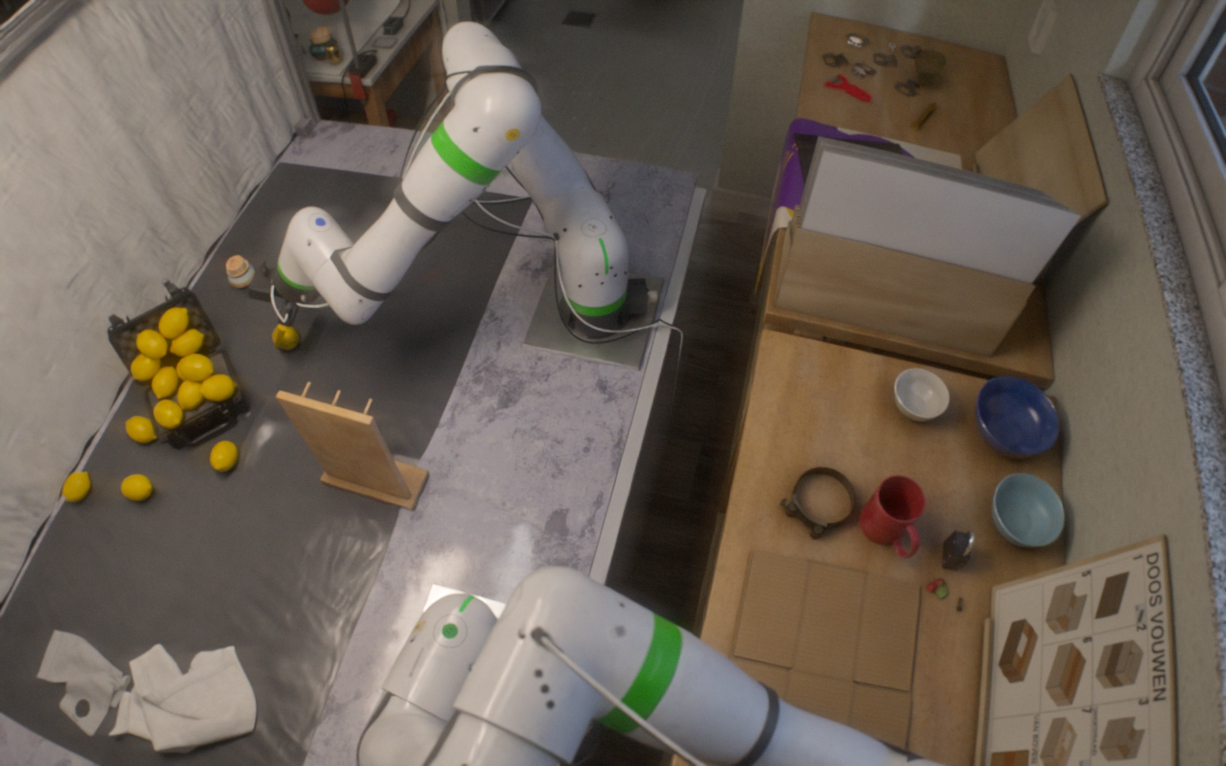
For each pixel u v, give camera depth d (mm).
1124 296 1133
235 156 1788
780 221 1571
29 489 1314
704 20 3580
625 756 1806
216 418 1475
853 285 1337
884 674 1064
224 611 1290
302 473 1446
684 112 3152
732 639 1106
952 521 1204
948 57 1955
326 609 1300
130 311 1534
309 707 1204
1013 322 1292
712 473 2236
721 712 702
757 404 1328
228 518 1391
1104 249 1232
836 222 1227
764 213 2793
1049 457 1268
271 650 1255
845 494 1234
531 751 633
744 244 2731
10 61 1062
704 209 2827
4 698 1171
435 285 1703
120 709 1175
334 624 1285
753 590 1140
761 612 1121
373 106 2170
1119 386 1103
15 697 1174
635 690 683
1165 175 1122
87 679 1184
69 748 1134
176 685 1179
